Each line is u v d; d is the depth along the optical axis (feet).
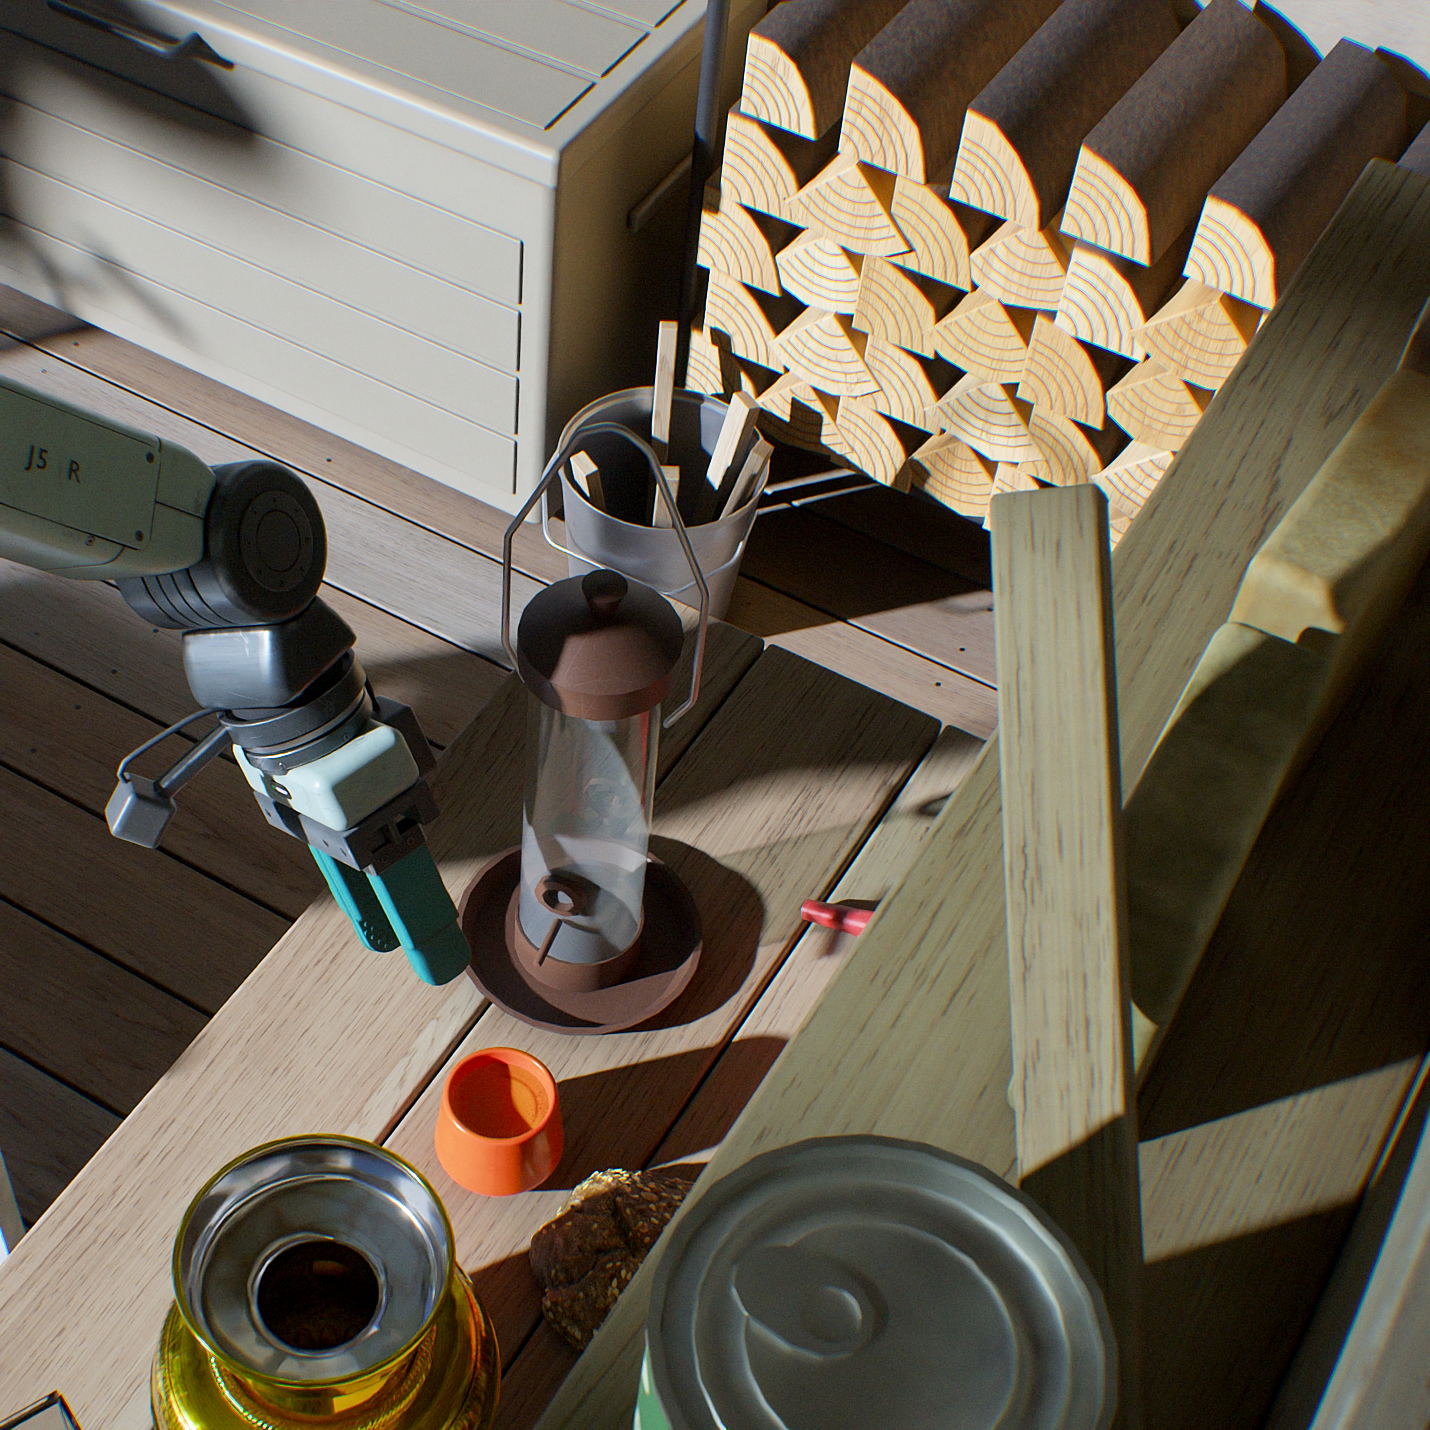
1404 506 2.213
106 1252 3.761
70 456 2.938
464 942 3.538
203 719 8.415
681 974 4.102
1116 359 7.659
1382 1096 2.232
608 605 3.431
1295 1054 2.260
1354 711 2.552
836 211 7.703
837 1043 2.254
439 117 7.752
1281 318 2.987
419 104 7.771
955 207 7.497
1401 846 2.431
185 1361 3.228
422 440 8.997
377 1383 3.170
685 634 4.679
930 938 2.338
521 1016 4.021
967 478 8.233
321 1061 4.006
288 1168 3.199
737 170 7.843
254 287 8.926
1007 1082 2.231
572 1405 2.007
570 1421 1.998
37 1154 7.243
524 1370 3.648
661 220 8.658
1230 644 2.090
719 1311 1.613
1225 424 2.852
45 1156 7.239
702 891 4.263
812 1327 1.607
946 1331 1.608
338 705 3.318
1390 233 3.109
